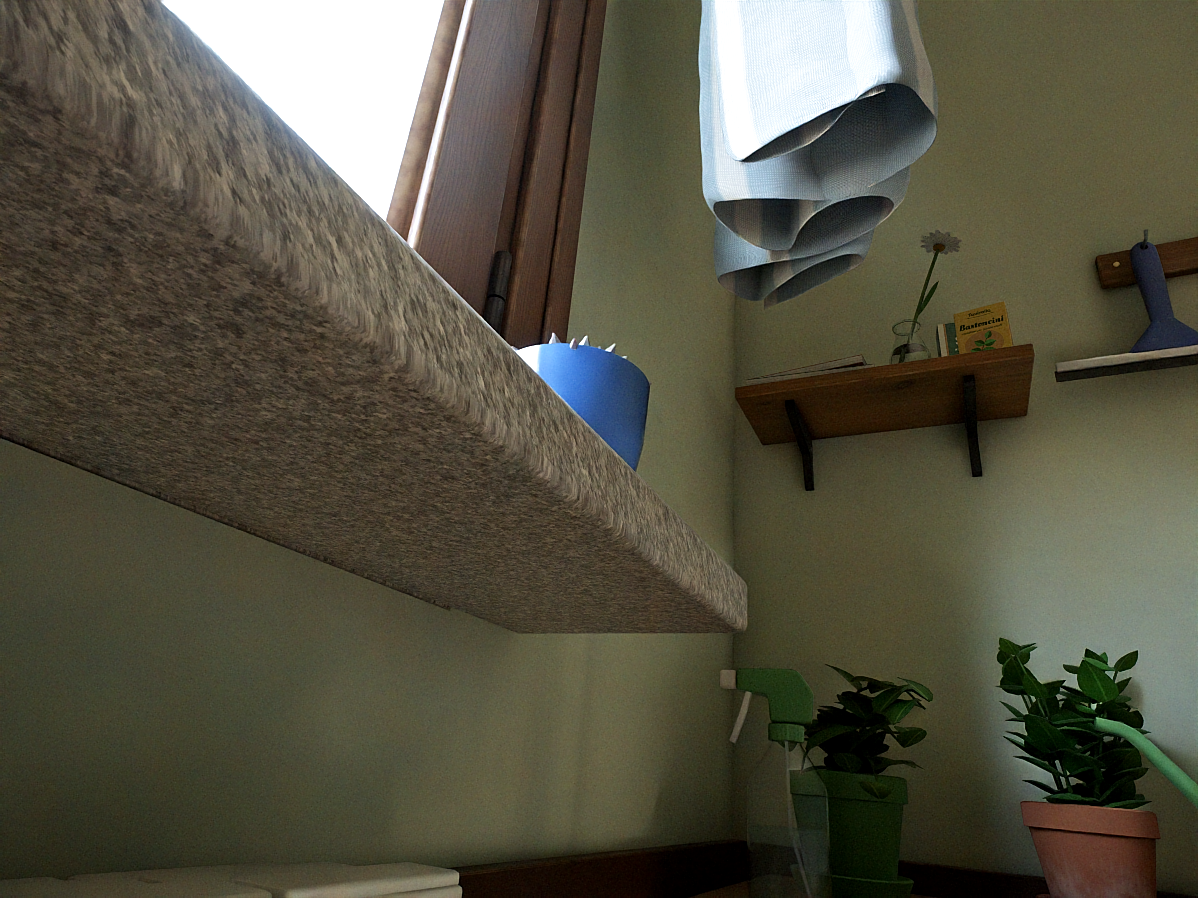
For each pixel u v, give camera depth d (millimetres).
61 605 256
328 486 264
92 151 121
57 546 256
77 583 261
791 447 1103
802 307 1198
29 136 119
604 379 375
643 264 852
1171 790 757
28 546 248
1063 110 1138
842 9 541
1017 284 1054
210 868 252
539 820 519
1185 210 994
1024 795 808
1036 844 693
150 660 282
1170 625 814
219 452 242
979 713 858
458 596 416
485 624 486
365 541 327
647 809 692
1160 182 1025
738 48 592
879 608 954
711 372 1073
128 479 276
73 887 181
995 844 801
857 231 616
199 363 186
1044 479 932
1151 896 635
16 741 239
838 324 1155
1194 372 908
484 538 307
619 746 651
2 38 105
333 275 159
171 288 156
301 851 335
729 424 1135
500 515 277
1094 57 1153
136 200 131
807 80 526
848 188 571
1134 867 636
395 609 409
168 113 127
